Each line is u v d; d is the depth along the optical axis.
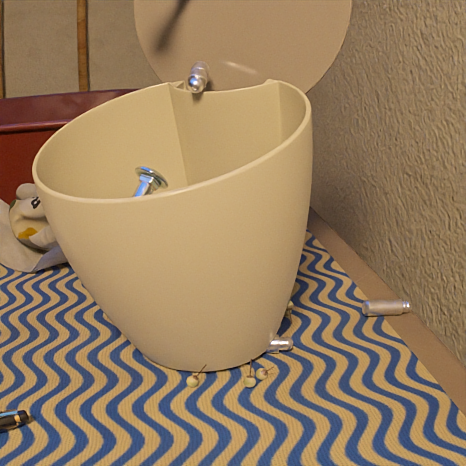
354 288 0.408
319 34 0.311
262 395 0.281
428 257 0.499
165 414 0.266
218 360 0.291
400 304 0.359
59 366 0.308
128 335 0.292
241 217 0.233
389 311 0.358
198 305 0.253
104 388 0.288
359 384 0.285
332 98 0.759
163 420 0.261
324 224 0.561
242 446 0.240
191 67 0.360
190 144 0.346
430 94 0.474
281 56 0.327
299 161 0.250
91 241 0.239
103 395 0.281
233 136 0.324
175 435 0.249
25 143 0.878
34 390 0.281
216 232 0.232
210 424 0.257
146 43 0.373
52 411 0.263
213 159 0.337
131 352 0.327
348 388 0.282
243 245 0.241
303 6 0.311
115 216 0.226
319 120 0.828
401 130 0.545
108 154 0.348
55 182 0.306
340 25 0.303
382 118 0.592
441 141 0.462
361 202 0.674
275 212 0.245
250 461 0.228
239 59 0.341
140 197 0.221
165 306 0.253
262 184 0.233
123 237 0.231
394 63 0.546
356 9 0.634
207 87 0.358
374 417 0.254
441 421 0.243
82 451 0.233
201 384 0.293
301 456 0.230
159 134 0.361
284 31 0.321
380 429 0.244
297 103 0.296
